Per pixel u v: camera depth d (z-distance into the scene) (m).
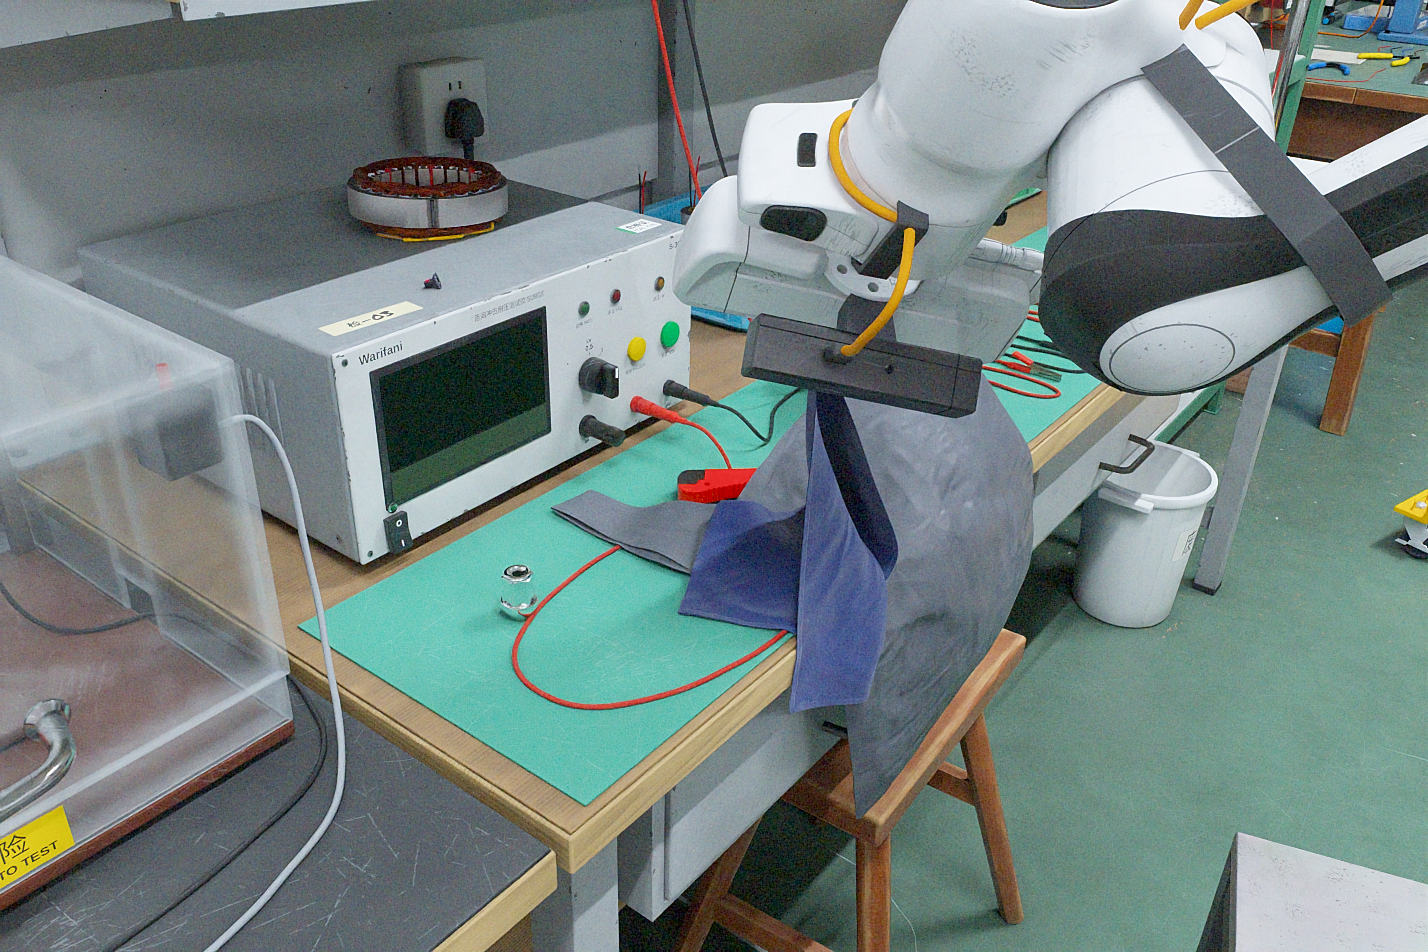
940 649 0.897
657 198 1.581
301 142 1.132
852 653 0.799
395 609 0.790
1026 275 0.652
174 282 0.839
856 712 0.842
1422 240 0.437
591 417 0.955
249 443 0.846
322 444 0.784
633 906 0.805
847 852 1.650
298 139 1.128
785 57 1.708
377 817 0.630
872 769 0.883
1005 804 1.739
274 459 0.832
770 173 0.578
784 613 0.789
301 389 0.775
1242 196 0.459
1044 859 1.648
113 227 1.015
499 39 1.283
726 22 1.578
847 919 1.549
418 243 0.929
